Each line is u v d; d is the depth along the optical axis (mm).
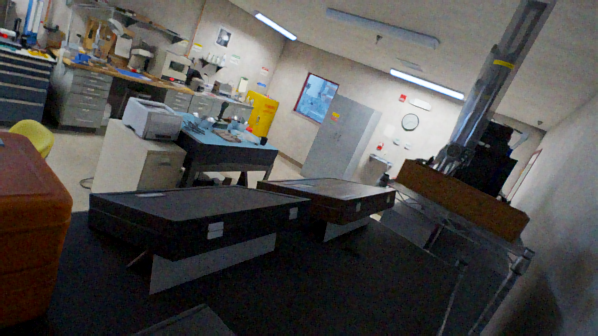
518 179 4941
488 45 2423
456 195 1010
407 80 5931
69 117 3936
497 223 949
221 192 517
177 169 2896
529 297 1277
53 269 256
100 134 4386
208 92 5813
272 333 359
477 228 952
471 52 2763
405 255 745
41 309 263
